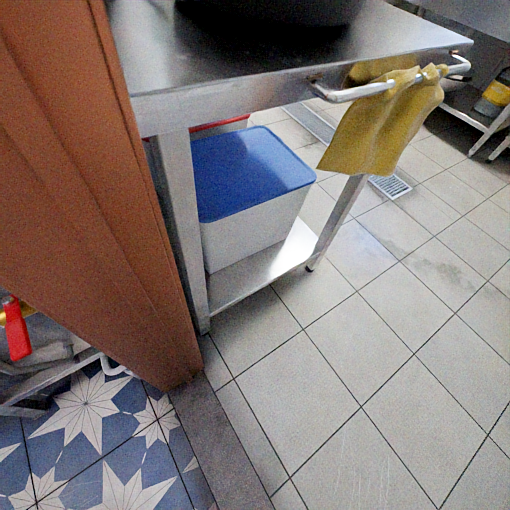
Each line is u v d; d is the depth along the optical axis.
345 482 0.732
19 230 0.180
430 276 1.187
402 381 0.908
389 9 0.508
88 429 0.725
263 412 0.802
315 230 1.255
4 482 0.646
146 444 0.722
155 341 0.458
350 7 0.344
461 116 1.769
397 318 1.044
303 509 0.689
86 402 0.758
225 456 0.730
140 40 0.275
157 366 0.564
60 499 0.642
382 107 0.376
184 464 0.709
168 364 0.599
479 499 0.750
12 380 0.647
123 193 0.206
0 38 0.106
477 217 1.471
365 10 0.478
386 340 0.986
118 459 0.697
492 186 1.668
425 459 0.787
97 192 0.192
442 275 1.200
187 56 0.268
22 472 0.660
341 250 1.206
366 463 0.763
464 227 1.408
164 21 0.315
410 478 0.756
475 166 1.779
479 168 1.771
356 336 0.979
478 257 1.295
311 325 0.981
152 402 0.779
